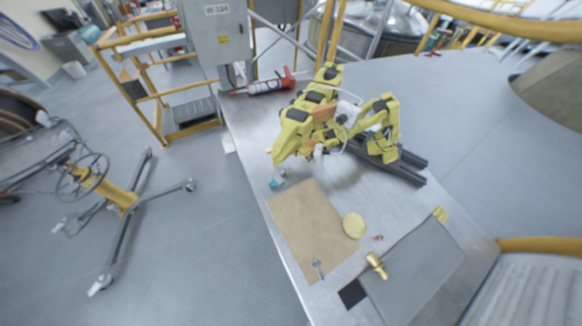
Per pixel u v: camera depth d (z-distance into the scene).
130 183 1.180
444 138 0.770
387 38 2.056
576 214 0.523
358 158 0.572
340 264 0.366
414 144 0.733
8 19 1.925
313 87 0.328
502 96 1.157
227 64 0.822
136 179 1.218
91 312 0.742
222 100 0.754
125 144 1.542
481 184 0.600
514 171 0.649
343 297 0.324
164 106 1.902
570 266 0.280
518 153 0.728
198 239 1.059
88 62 2.783
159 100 1.824
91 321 0.721
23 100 1.447
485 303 0.298
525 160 0.697
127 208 1.064
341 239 0.402
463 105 0.993
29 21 2.225
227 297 0.865
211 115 2.244
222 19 0.629
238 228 1.123
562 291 0.256
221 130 1.711
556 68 1.080
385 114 0.363
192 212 1.172
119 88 0.998
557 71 1.064
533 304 0.253
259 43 3.357
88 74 2.539
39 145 0.603
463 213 0.446
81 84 2.315
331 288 0.338
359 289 0.333
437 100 1.001
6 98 1.362
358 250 0.385
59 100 2.025
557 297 0.253
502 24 0.314
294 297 0.882
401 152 0.558
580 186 0.607
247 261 0.996
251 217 1.176
